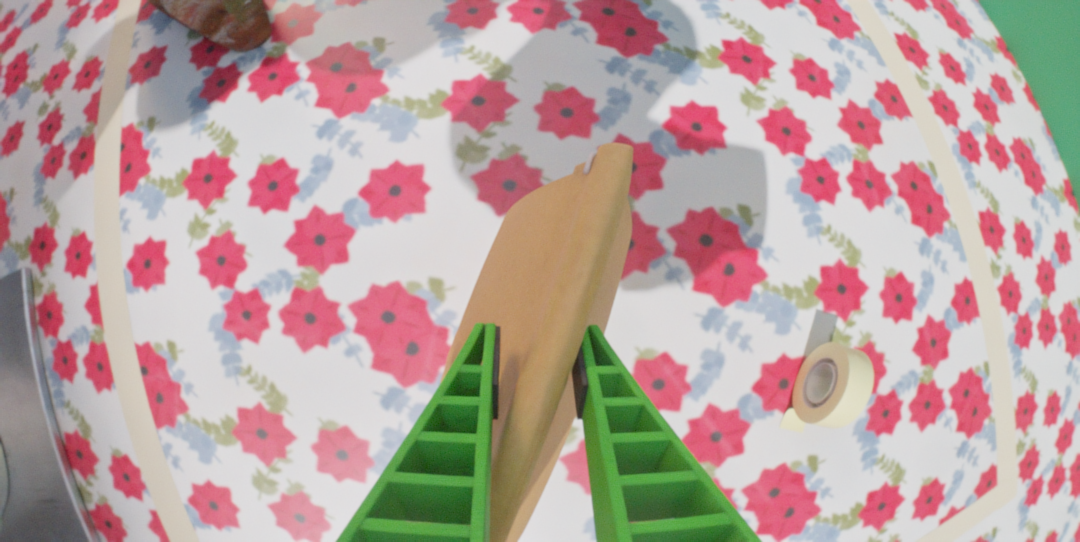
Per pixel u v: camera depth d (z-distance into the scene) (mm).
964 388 282
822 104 310
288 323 269
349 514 252
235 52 296
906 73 322
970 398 281
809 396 257
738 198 294
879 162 305
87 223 271
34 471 225
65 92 286
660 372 275
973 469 271
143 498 241
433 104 295
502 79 299
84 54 293
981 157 315
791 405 275
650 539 57
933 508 265
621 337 278
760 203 294
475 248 282
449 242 282
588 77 302
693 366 277
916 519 264
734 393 275
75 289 262
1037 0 278
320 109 291
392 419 264
